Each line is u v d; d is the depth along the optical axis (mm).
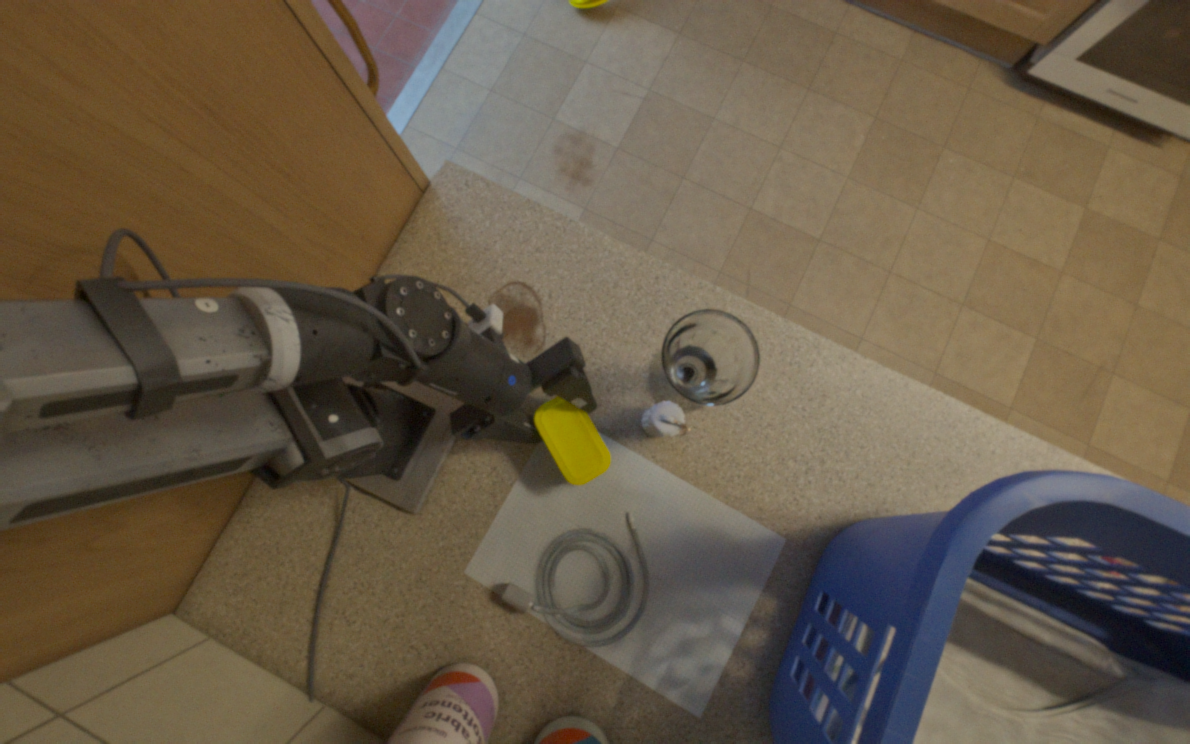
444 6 1664
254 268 401
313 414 374
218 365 218
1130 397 1432
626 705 488
